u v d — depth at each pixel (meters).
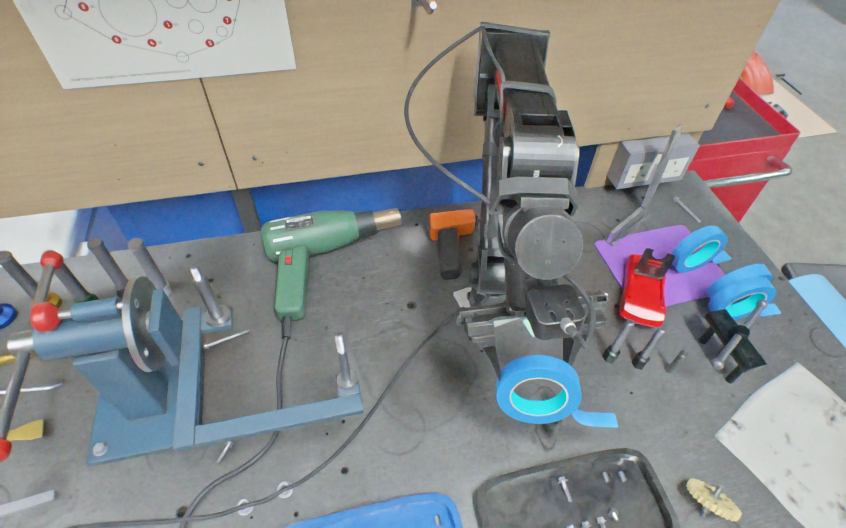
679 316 0.873
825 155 2.658
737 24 0.842
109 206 0.976
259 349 0.805
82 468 0.682
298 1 0.661
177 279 0.887
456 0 0.706
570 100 0.880
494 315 0.566
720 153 1.274
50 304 0.560
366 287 0.890
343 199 1.098
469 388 0.775
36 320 0.546
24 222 1.094
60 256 0.663
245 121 0.770
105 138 0.740
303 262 0.861
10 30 0.611
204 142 0.781
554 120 0.528
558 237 0.462
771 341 0.847
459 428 0.735
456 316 0.566
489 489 0.659
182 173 0.813
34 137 0.715
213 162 0.811
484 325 0.554
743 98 1.443
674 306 0.886
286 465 0.694
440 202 1.172
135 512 0.651
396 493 0.676
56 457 0.690
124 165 0.779
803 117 2.868
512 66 0.604
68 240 1.071
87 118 0.712
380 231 0.975
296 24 0.681
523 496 0.675
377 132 0.839
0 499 0.655
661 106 0.938
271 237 0.868
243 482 0.678
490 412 0.752
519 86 0.559
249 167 0.833
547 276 0.475
